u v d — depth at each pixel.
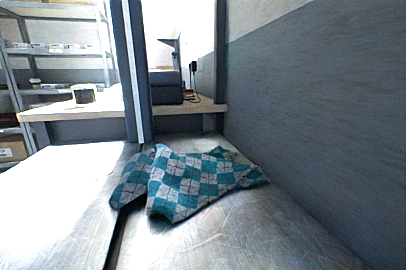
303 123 0.402
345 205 0.321
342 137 0.317
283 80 0.455
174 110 0.791
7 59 1.869
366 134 0.279
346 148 0.312
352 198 0.308
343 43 0.303
